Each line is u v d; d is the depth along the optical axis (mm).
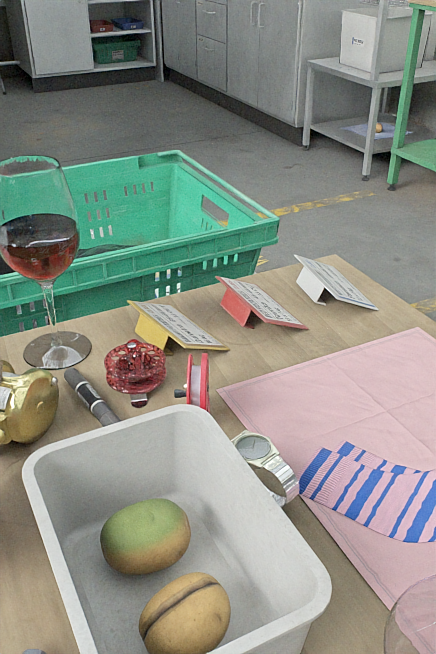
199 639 422
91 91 5163
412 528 535
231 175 3552
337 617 475
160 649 421
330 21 3647
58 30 4919
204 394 603
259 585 479
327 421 651
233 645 363
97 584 496
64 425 651
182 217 1330
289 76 3784
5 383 597
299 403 675
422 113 3838
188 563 511
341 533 536
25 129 4294
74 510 527
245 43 4133
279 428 643
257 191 3352
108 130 4272
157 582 497
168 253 973
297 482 539
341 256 2726
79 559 515
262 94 4099
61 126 4351
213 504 533
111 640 459
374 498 561
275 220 1033
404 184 3419
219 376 718
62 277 912
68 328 801
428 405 672
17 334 791
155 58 5367
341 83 3877
